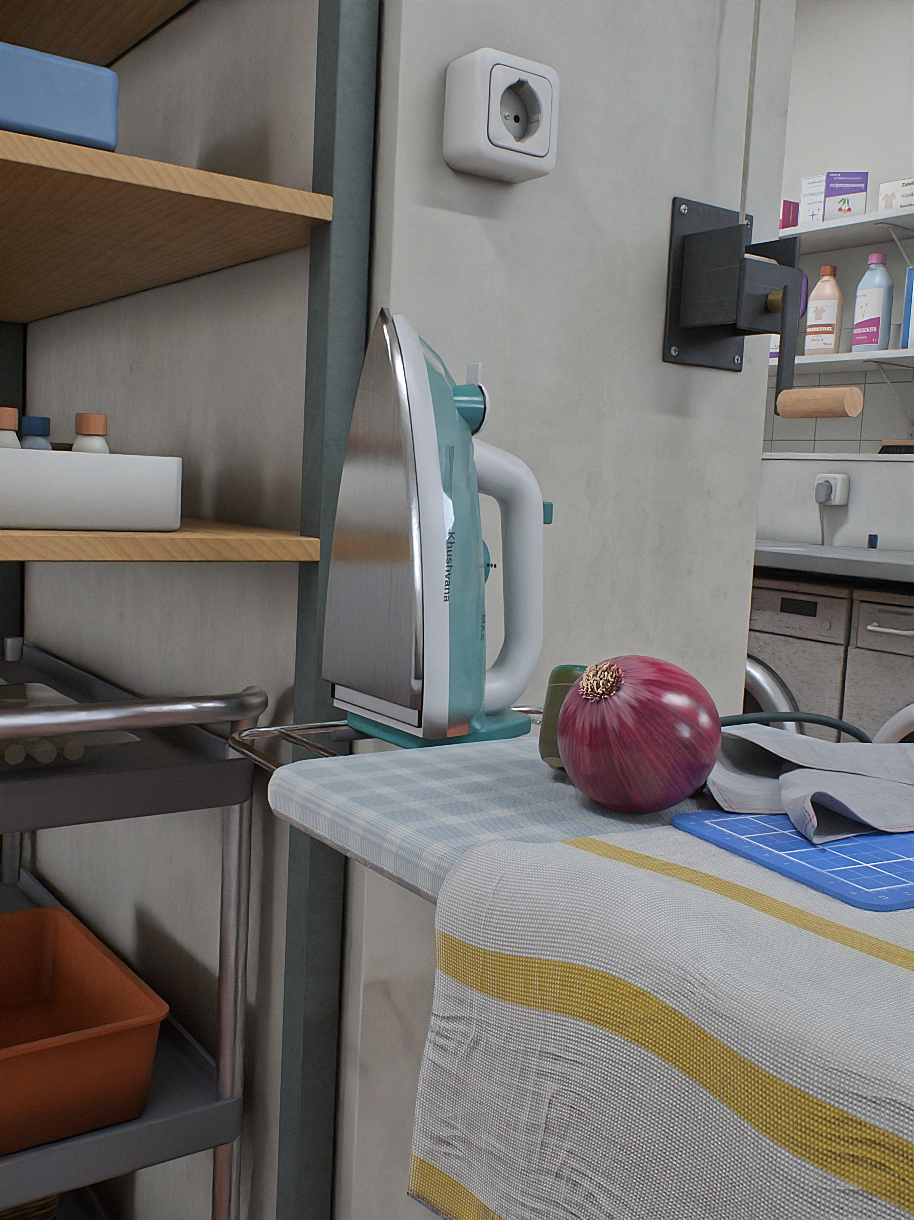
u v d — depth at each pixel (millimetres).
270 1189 1087
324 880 943
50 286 1277
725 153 1065
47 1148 1018
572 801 610
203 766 1014
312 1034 953
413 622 737
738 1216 369
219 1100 1073
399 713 769
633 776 561
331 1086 969
